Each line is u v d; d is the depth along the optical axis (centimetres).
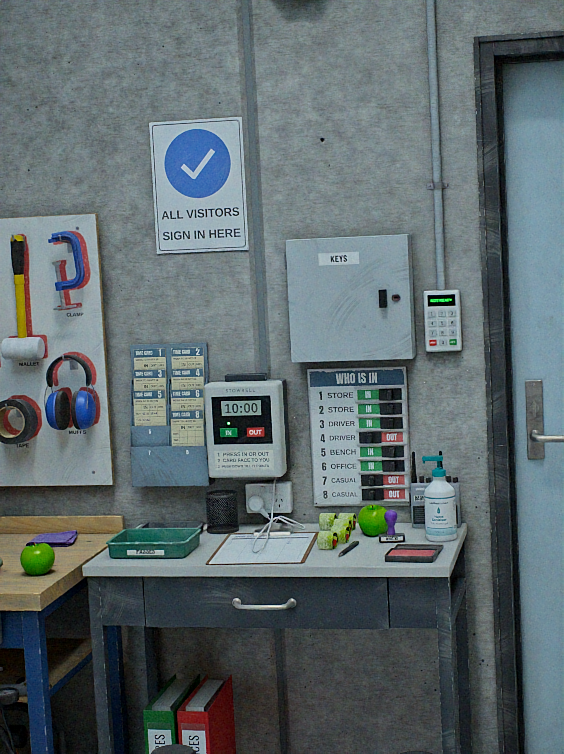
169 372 379.6
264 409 364.2
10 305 383.5
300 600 334.6
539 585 377.1
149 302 379.5
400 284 358.0
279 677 385.3
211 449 368.4
